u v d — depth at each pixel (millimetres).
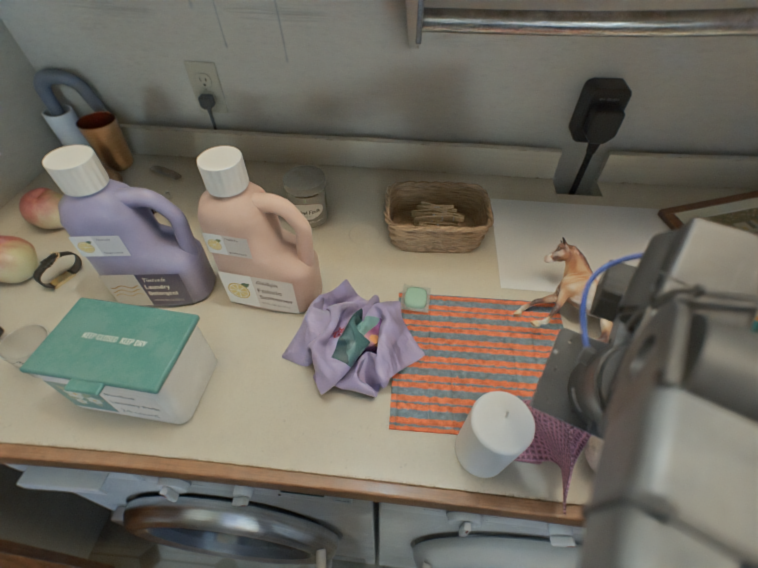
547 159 922
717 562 121
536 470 542
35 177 963
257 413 592
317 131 985
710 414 145
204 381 606
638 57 799
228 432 574
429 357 647
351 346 594
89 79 950
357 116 946
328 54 851
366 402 603
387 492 524
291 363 645
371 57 847
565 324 692
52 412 595
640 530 126
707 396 160
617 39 780
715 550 123
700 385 161
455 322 691
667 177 926
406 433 573
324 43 836
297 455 554
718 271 233
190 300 700
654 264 265
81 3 835
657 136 910
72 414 592
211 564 1223
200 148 996
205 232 600
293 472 540
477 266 779
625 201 904
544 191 928
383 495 523
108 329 548
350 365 594
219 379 627
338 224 856
